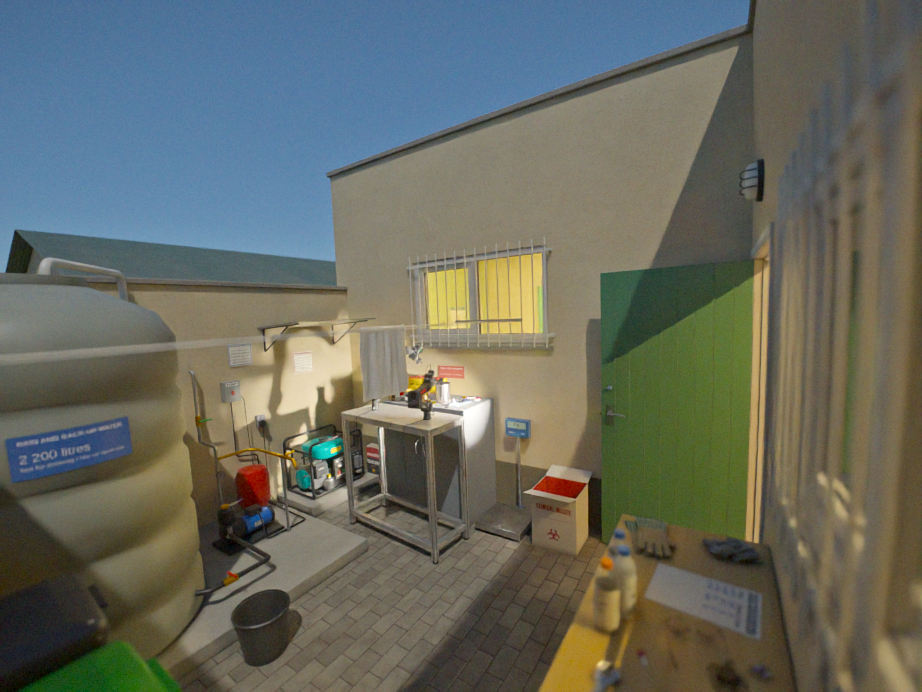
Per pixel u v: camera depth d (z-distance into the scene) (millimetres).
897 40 452
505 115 3221
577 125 2916
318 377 4199
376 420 3015
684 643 1032
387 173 3983
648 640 1049
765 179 1765
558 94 2943
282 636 2045
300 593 2490
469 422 3218
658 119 2621
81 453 1659
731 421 2384
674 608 1156
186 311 3130
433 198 3702
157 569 1942
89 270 2374
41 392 1558
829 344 941
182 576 2136
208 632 2094
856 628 593
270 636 1981
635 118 2697
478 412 3337
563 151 2993
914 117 325
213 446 3040
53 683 944
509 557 2829
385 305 4181
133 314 1948
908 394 515
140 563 1862
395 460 3628
